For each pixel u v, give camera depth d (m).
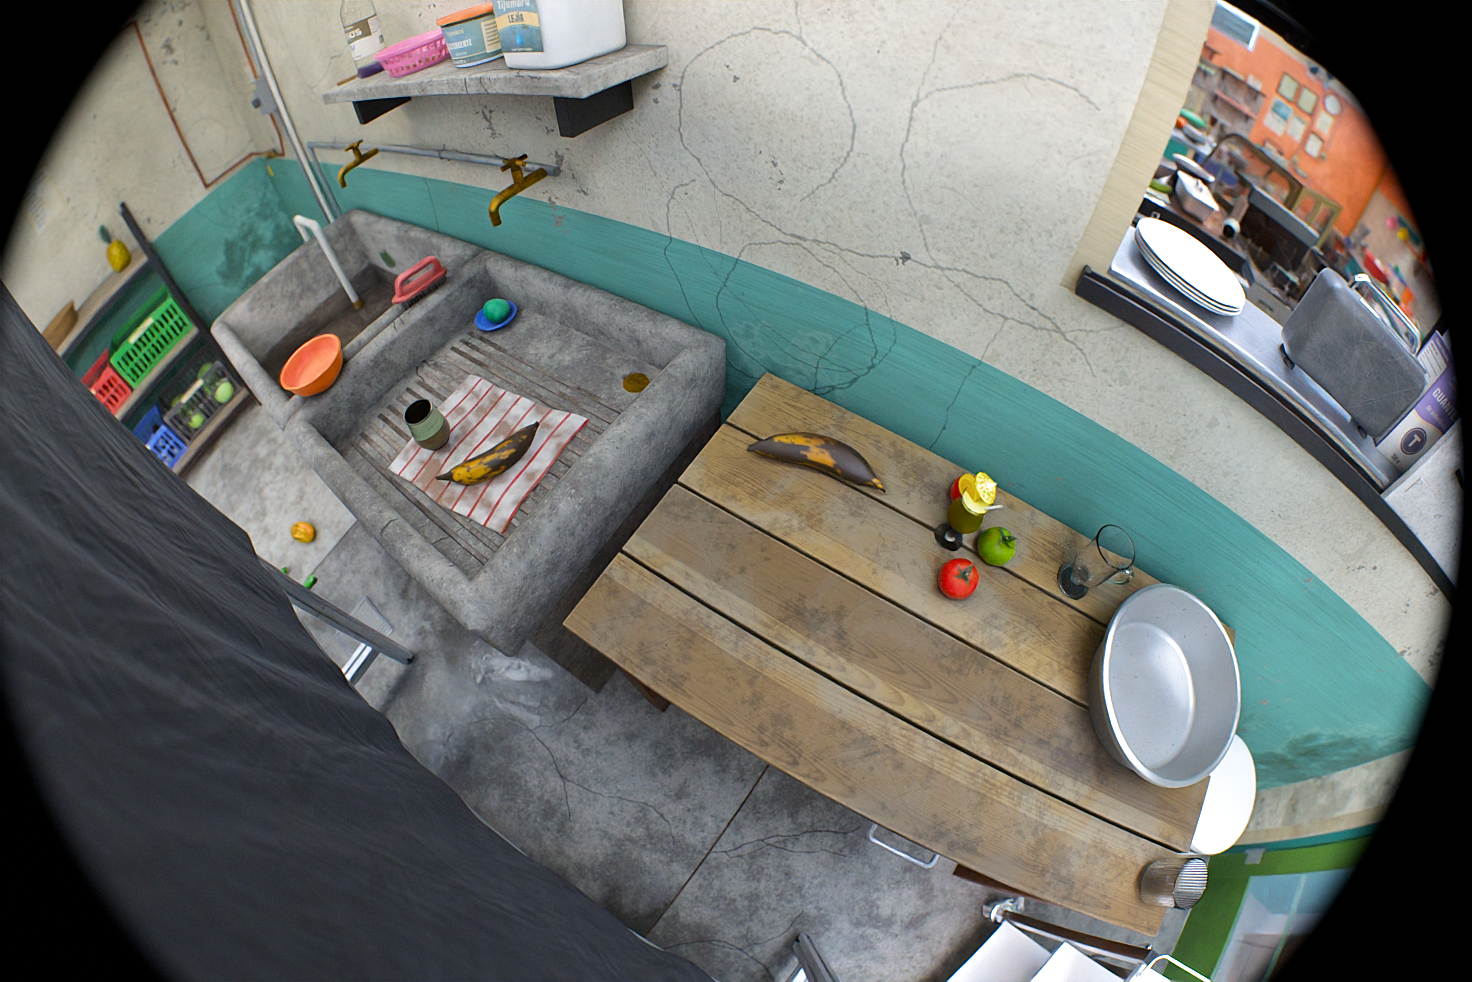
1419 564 0.313
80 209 0.996
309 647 0.698
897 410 0.941
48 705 0.117
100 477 0.371
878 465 0.925
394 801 0.470
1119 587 0.776
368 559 1.730
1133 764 0.532
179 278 1.728
